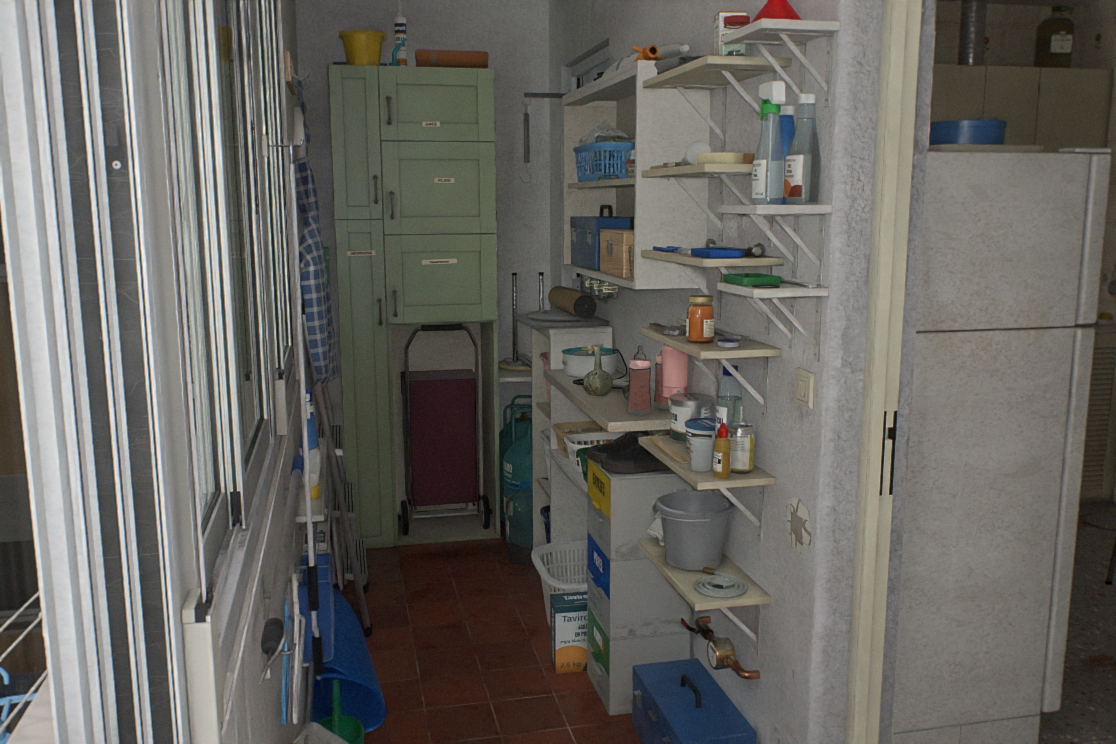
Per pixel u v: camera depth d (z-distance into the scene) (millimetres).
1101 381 4848
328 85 4385
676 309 2982
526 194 4661
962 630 2503
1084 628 3501
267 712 1581
